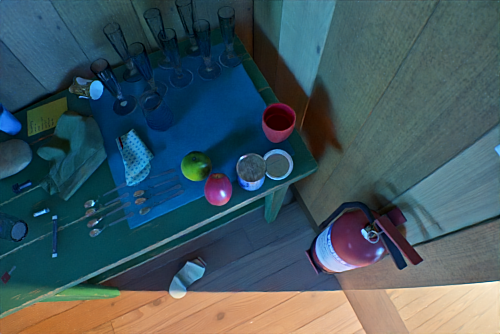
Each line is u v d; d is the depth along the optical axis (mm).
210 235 1509
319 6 661
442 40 411
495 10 315
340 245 724
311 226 1517
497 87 361
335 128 849
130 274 1446
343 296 1396
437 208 582
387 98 589
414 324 1340
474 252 502
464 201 504
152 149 833
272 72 1116
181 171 808
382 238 630
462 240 521
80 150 792
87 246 742
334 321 1357
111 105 888
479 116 408
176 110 877
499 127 383
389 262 839
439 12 393
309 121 995
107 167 819
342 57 670
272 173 804
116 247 741
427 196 597
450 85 434
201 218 765
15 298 695
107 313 1380
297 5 745
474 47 368
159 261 1467
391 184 705
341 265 815
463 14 360
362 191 857
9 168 783
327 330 1344
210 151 828
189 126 857
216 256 1472
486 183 443
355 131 757
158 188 792
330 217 866
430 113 499
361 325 1347
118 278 1439
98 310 1385
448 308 1359
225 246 1488
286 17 828
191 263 1436
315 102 895
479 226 469
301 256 1465
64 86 932
